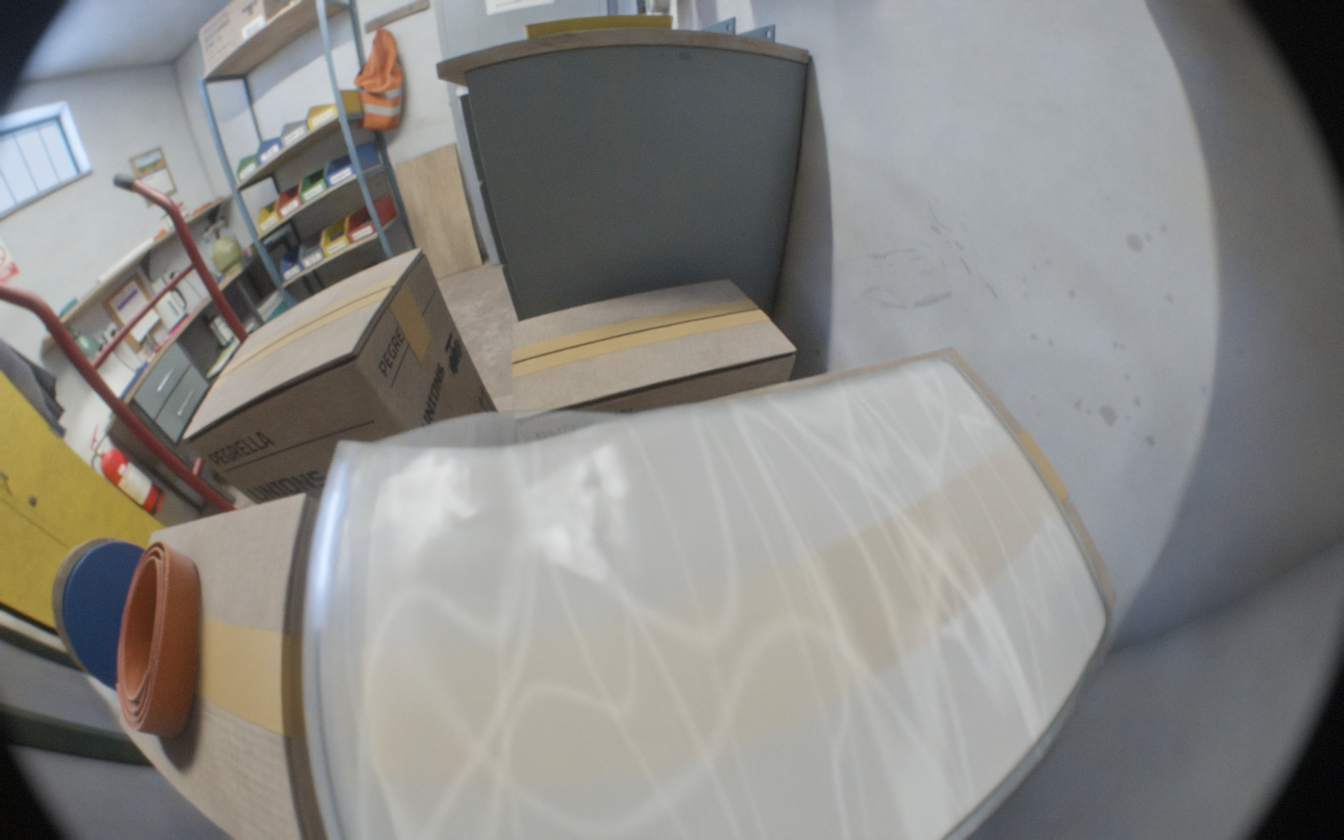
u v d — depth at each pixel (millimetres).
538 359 356
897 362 163
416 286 285
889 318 332
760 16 269
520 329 396
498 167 307
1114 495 98
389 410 226
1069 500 97
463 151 1247
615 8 869
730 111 313
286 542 100
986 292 198
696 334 373
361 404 212
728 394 373
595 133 308
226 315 312
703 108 306
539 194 349
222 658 51
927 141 188
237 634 63
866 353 387
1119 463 94
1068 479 143
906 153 218
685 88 282
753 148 357
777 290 558
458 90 982
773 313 595
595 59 236
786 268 511
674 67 259
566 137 303
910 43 131
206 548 85
